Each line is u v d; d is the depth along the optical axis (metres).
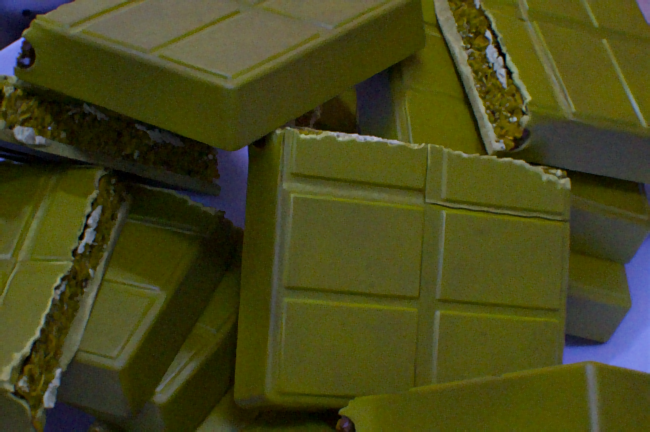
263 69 0.342
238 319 0.387
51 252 0.362
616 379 0.293
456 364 0.360
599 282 0.406
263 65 0.344
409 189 0.360
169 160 0.410
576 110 0.383
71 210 0.373
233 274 0.398
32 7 0.475
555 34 0.403
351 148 0.354
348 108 0.424
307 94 0.356
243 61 0.343
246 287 0.354
